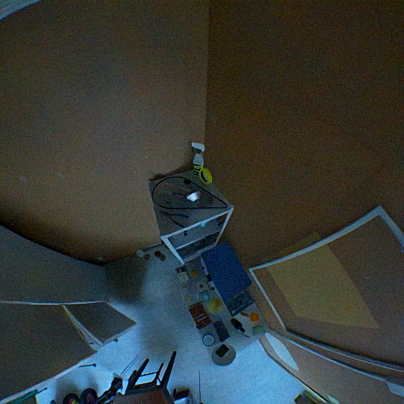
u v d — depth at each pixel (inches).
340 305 7.03
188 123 24.92
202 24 9.20
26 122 7.65
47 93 7.48
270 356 26.82
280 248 17.09
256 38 6.61
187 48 12.35
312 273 11.50
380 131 2.77
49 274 21.81
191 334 39.86
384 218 3.58
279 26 4.06
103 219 34.40
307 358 10.20
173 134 25.57
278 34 4.75
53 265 25.01
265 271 22.65
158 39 9.79
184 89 18.56
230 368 27.69
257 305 30.27
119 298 48.09
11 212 12.87
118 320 33.35
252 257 26.62
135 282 55.09
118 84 13.11
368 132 3.59
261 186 17.70
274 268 19.51
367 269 4.85
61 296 22.20
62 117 11.56
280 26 4.00
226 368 27.86
